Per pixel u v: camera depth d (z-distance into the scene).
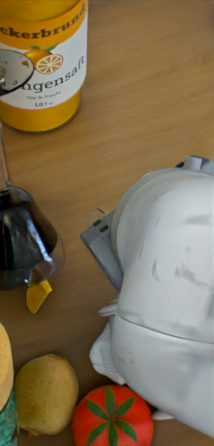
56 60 0.826
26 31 0.789
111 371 0.759
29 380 0.757
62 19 0.789
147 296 0.546
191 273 0.533
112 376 0.761
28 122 0.896
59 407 0.752
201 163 0.658
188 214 0.534
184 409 0.522
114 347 0.572
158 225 0.540
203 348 0.543
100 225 0.673
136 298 0.553
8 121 0.905
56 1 0.775
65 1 0.783
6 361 0.557
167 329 0.544
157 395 0.538
